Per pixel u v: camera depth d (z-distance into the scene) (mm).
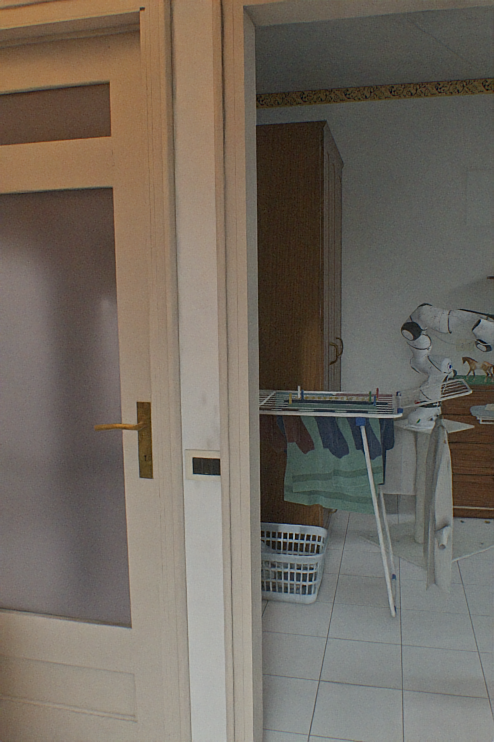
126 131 1612
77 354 1748
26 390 1798
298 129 3087
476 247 4117
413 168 4136
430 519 2713
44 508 1839
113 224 1673
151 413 1703
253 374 1601
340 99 4176
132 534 1766
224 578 1622
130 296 1671
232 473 1585
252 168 1549
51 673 1911
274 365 3275
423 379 4308
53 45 1624
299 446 2801
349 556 3450
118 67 1594
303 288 3189
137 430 1716
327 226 3303
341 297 4311
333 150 3595
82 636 1850
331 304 3614
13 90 1667
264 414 2799
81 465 1792
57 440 1798
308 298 3190
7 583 1905
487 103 3982
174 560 1654
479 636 2632
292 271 3189
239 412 1560
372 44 3398
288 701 2244
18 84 1660
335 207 3750
